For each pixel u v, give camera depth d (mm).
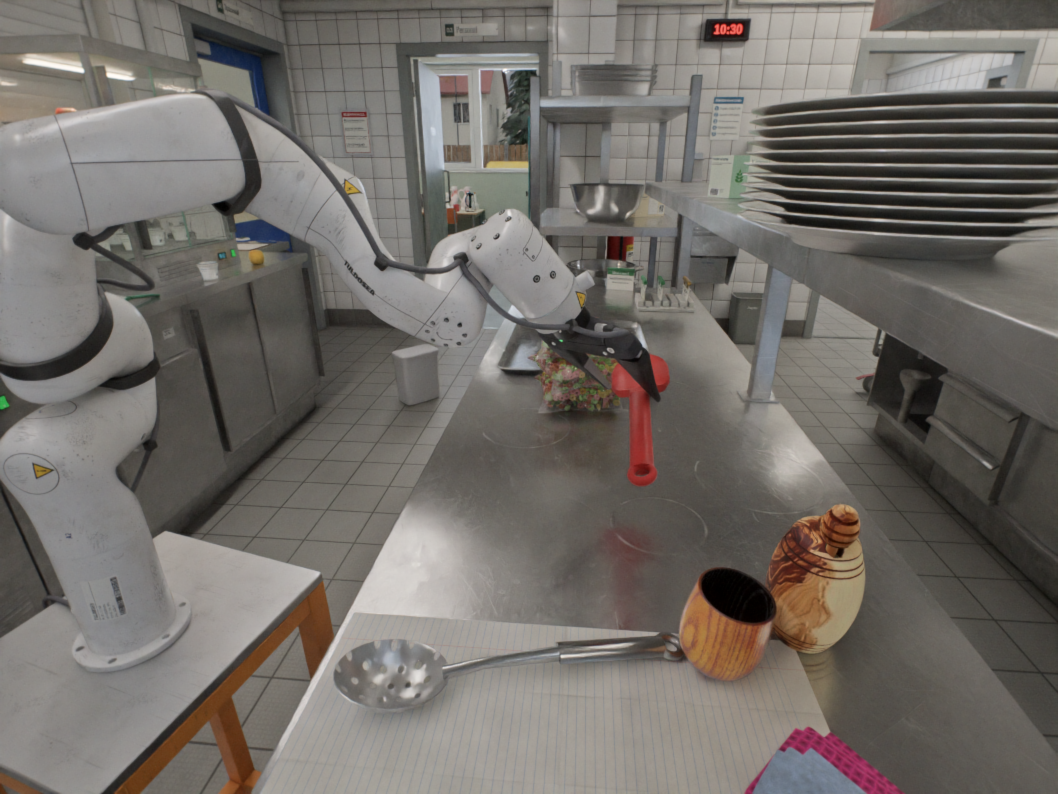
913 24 2711
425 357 3214
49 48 1738
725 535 713
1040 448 1837
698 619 493
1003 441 1972
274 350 2658
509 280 580
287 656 1614
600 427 1002
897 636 561
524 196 7417
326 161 542
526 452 915
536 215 2076
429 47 3940
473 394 1141
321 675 516
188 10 3005
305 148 480
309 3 3864
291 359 2818
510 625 573
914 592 618
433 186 4727
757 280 4400
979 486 2083
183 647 677
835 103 383
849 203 416
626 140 4079
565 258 3034
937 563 1998
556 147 2815
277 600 751
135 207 440
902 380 2590
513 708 486
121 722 586
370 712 482
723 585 541
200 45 3256
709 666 493
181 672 644
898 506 2331
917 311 338
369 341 4435
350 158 4291
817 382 3645
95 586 614
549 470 862
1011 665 1589
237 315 2394
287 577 793
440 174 5070
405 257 4563
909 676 517
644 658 535
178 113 425
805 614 507
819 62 3785
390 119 4156
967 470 2152
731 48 3797
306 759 443
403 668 524
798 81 3840
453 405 3281
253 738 1383
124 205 437
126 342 602
